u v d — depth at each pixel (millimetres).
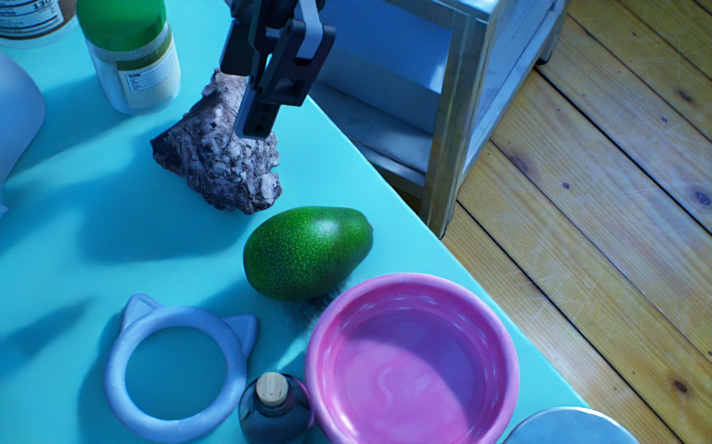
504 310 1361
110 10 576
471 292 548
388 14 1307
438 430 528
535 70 1582
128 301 564
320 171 622
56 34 675
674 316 1363
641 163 1494
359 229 558
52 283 577
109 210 604
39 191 610
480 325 548
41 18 642
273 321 568
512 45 1414
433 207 1339
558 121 1531
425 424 529
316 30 471
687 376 1318
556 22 1462
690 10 1657
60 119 638
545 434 481
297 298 544
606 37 1621
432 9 996
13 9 627
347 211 564
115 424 535
